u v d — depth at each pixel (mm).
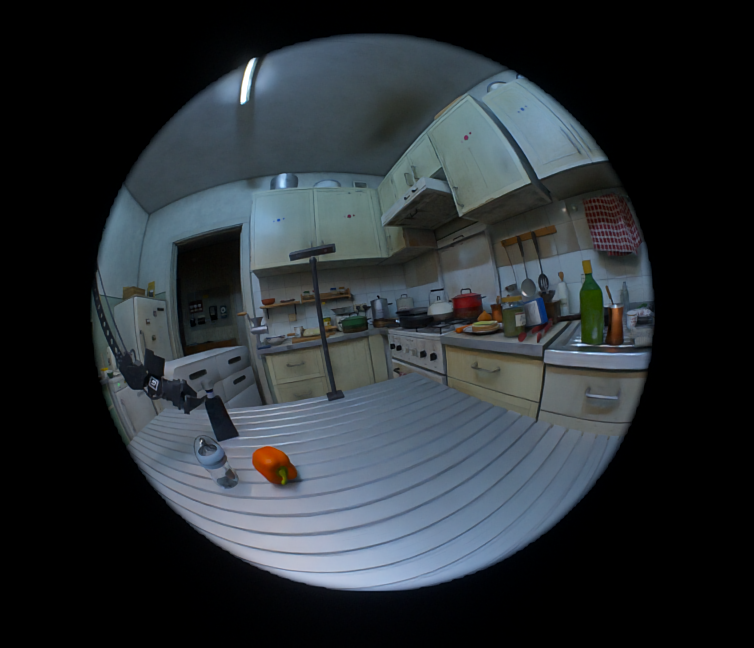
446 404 524
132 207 526
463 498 188
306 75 487
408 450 359
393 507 204
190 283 2623
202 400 814
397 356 1323
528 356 486
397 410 548
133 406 389
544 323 562
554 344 394
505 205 763
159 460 139
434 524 154
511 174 576
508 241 971
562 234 633
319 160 1646
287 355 1292
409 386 712
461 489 210
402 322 1265
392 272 2129
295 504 207
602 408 178
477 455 283
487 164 668
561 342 389
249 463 305
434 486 236
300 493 238
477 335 734
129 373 161
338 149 1526
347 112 1024
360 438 428
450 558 64
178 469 167
